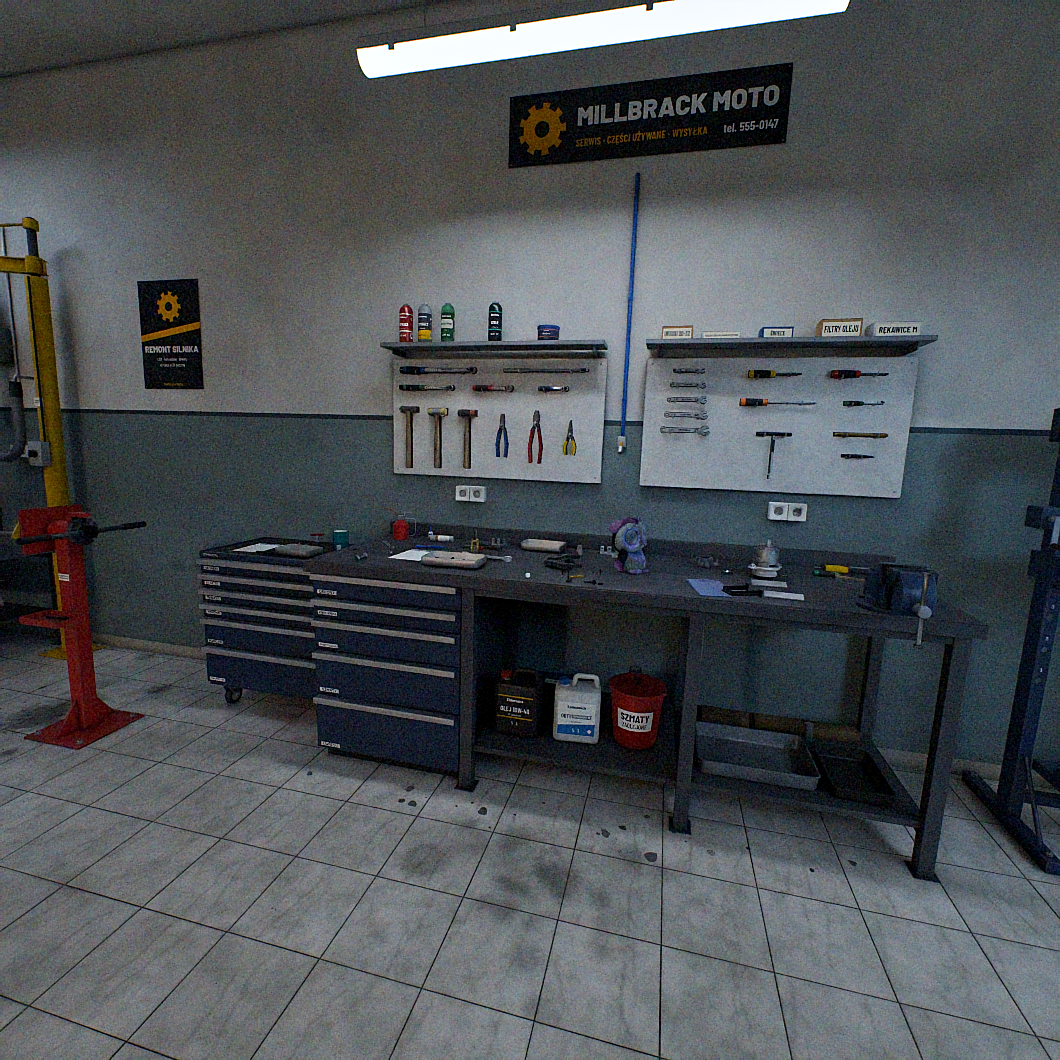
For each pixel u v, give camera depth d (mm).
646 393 2510
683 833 2012
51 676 3116
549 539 2716
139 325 3179
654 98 2361
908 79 2139
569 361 2574
